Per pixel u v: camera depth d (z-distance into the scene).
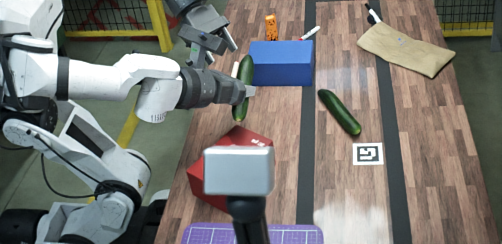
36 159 2.542
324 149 1.313
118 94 1.017
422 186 1.166
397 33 1.657
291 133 1.379
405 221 1.093
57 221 1.810
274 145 1.350
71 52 3.346
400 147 1.278
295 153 1.316
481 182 1.145
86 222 1.661
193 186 1.218
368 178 1.212
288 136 1.371
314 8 1.887
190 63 1.138
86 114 1.573
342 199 1.172
